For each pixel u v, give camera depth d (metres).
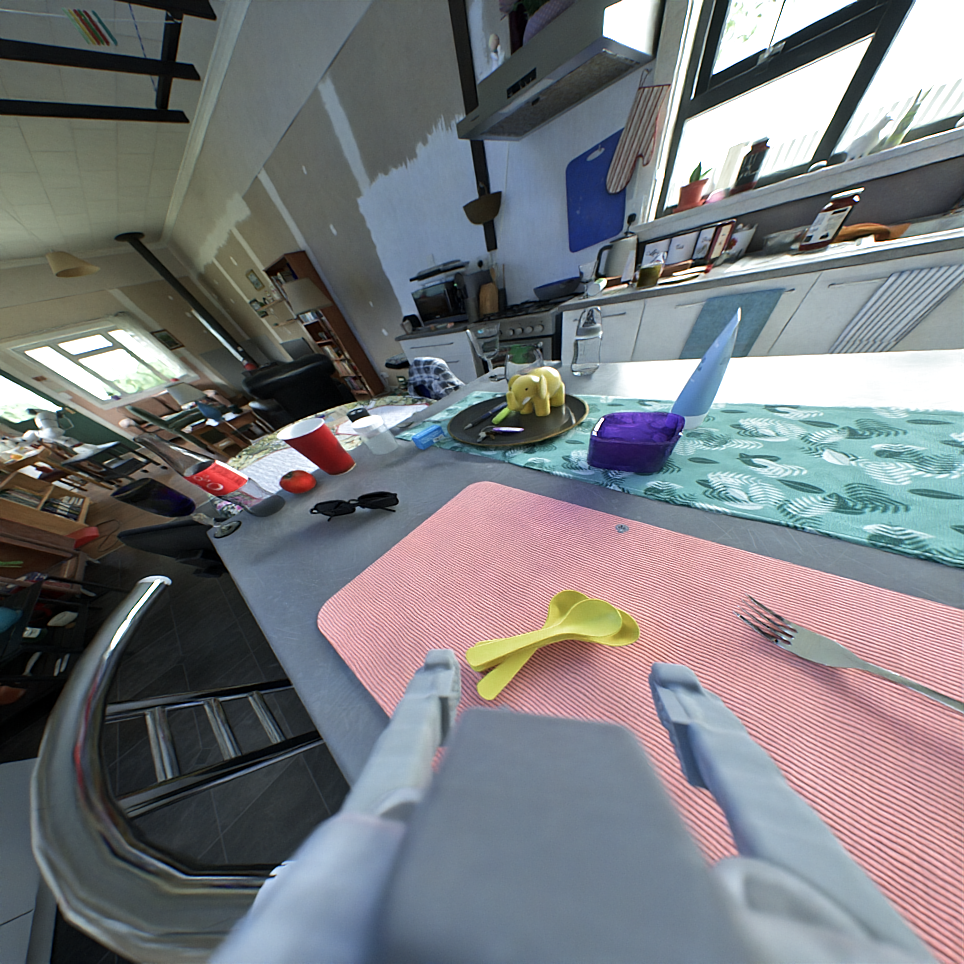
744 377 0.451
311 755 0.827
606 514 0.294
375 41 1.338
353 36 1.364
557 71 0.909
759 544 0.233
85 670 0.271
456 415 0.582
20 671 1.252
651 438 0.381
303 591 0.313
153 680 1.155
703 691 0.104
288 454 1.043
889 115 0.866
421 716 0.096
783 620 0.184
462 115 1.379
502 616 0.234
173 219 3.443
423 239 1.979
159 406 4.581
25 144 1.942
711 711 0.092
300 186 2.166
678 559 0.237
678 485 0.304
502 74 1.056
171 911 0.138
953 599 0.177
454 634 0.232
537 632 0.202
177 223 3.491
